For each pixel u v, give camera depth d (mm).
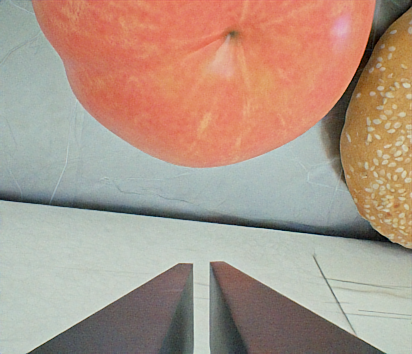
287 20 227
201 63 229
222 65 230
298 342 86
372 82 302
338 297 300
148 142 243
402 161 303
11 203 309
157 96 232
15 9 290
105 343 87
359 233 344
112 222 312
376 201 313
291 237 329
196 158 245
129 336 88
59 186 317
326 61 235
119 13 222
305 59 232
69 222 306
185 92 231
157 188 323
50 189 317
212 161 247
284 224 337
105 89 238
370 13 243
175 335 96
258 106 236
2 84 299
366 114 304
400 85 296
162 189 324
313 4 227
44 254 286
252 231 327
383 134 302
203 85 230
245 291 100
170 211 328
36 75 300
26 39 295
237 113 236
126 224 313
